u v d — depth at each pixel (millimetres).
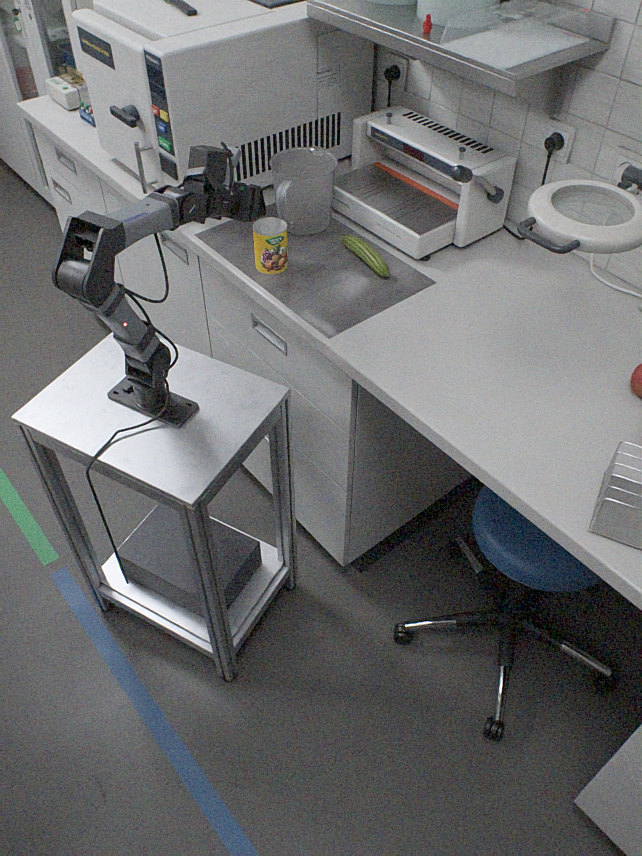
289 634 1969
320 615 2010
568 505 1157
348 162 1988
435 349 1427
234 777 1707
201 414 1453
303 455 1856
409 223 1619
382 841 1611
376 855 1591
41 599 2039
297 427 1804
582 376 1373
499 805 1664
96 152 2029
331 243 1695
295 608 2025
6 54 2925
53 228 3438
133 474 1342
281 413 1515
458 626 1887
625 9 1312
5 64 2981
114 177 1924
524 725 1796
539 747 1758
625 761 1338
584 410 1309
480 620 1881
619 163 1457
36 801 1664
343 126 1904
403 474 1905
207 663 1909
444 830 1627
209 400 1482
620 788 1396
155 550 1861
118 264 2312
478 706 1830
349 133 1933
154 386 1396
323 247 1682
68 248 1154
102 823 1633
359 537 1955
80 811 1650
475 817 1646
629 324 1487
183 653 1928
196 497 1305
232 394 1494
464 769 1722
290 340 1613
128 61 1599
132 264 2206
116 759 1734
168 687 1862
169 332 2228
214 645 1729
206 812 1651
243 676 1884
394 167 1813
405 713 1817
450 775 1712
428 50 1362
